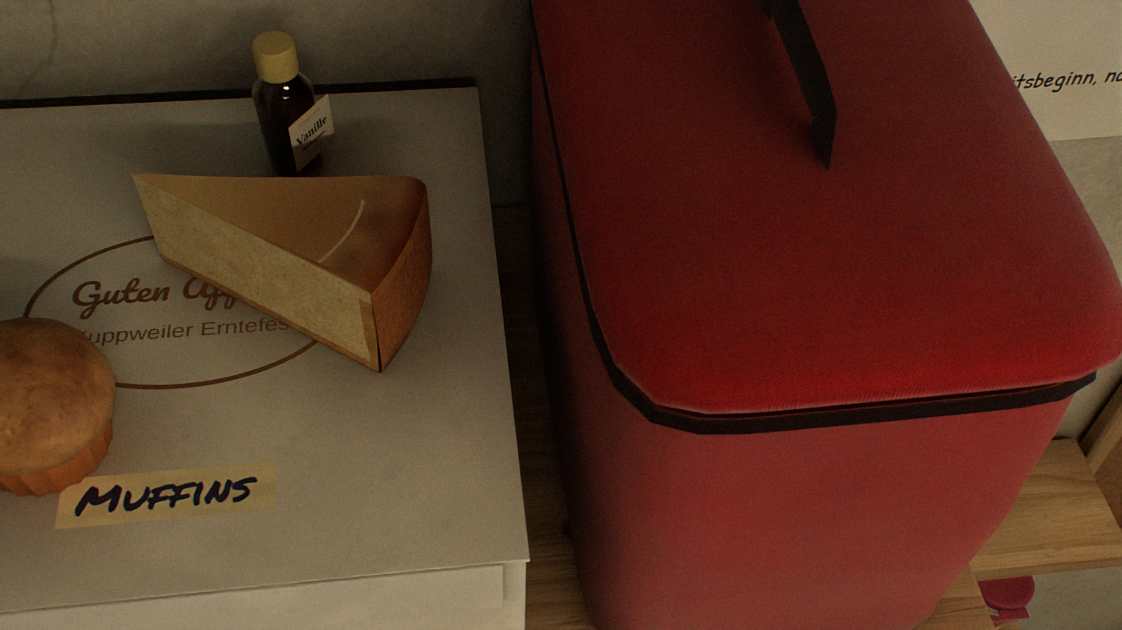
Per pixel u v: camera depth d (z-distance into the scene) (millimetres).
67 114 628
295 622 489
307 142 589
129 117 629
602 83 472
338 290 497
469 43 662
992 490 463
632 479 443
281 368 530
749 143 449
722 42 486
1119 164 817
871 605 541
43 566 467
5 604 457
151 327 542
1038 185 444
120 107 633
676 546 465
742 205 429
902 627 568
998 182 442
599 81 473
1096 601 1425
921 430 421
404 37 654
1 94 648
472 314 553
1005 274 415
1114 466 1122
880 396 391
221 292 556
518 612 516
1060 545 1019
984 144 454
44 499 485
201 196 515
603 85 471
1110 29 708
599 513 493
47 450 455
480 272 569
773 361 390
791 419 403
